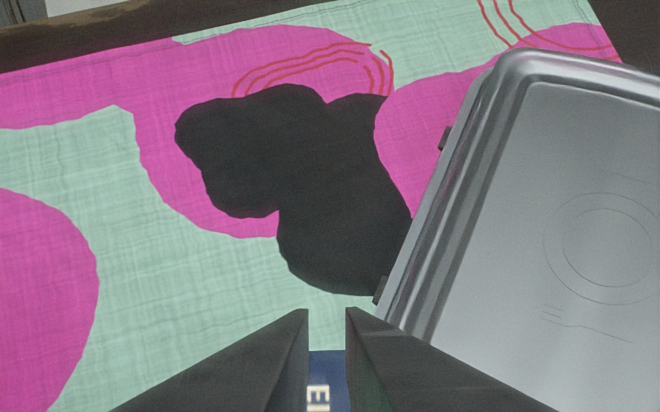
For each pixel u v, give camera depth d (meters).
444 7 0.668
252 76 0.637
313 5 0.668
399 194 0.589
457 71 0.638
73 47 0.652
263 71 0.639
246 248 0.570
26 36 0.657
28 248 0.570
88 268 0.564
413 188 0.592
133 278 0.560
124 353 0.536
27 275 0.561
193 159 0.603
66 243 0.572
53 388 0.525
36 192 0.591
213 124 0.617
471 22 0.661
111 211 0.583
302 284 0.557
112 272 0.562
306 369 0.144
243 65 0.642
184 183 0.594
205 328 0.544
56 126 0.616
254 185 0.593
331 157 0.603
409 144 0.608
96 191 0.591
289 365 0.124
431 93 0.628
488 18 0.663
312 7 0.667
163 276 0.560
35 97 0.628
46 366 0.532
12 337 0.541
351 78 0.635
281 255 0.567
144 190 0.591
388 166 0.599
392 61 0.641
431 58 0.643
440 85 0.631
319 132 0.613
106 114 0.621
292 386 0.128
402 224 0.577
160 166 0.600
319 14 0.663
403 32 0.655
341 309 0.549
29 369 0.531
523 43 0.651
